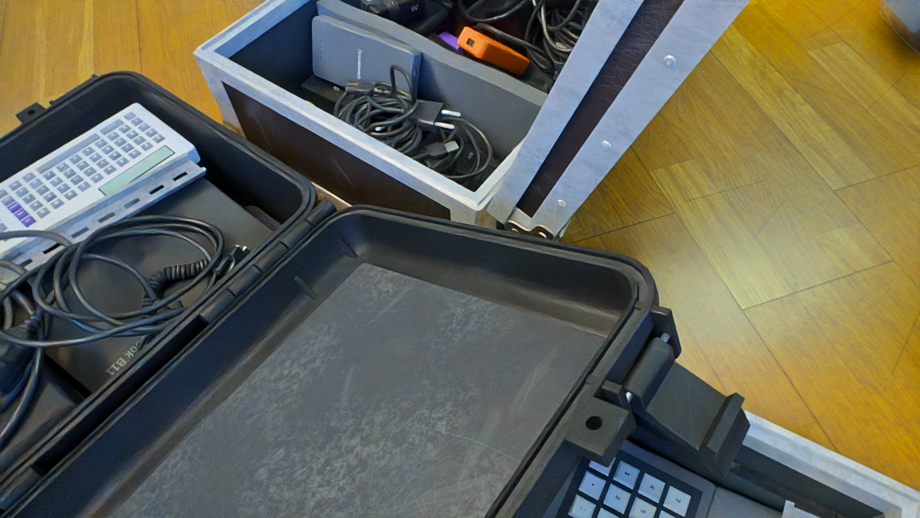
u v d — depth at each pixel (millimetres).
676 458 441
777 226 650
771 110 746
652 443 442
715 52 807
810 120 736
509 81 597
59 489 395
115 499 408
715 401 294
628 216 659
